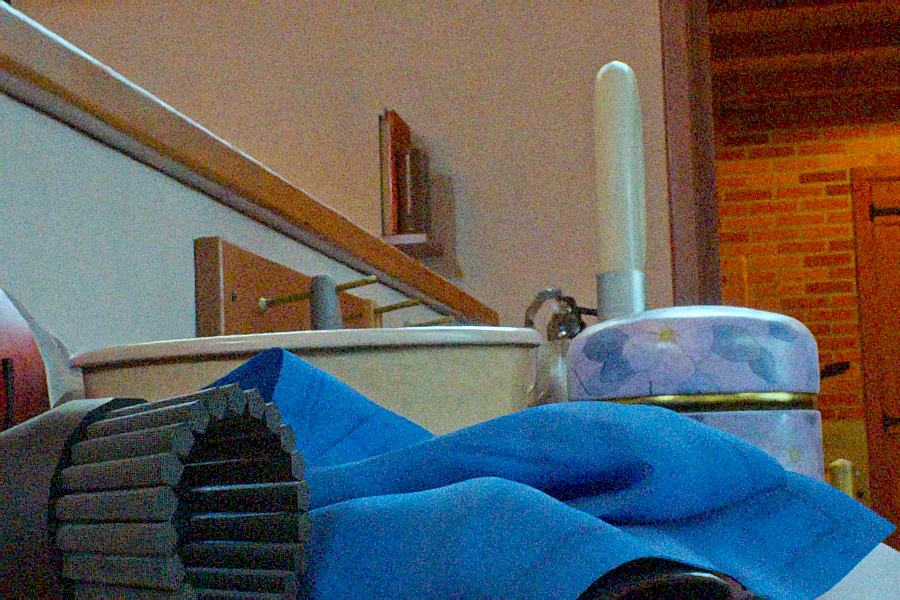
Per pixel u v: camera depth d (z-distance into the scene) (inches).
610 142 46.15
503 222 179.19
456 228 179.92
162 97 186.32
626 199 45.78
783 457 20.77
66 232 38.24
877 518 17.22
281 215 53.84
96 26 188.24
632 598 15.16
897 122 350.42
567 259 177.79
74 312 38.46
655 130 177.54
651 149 177.43
